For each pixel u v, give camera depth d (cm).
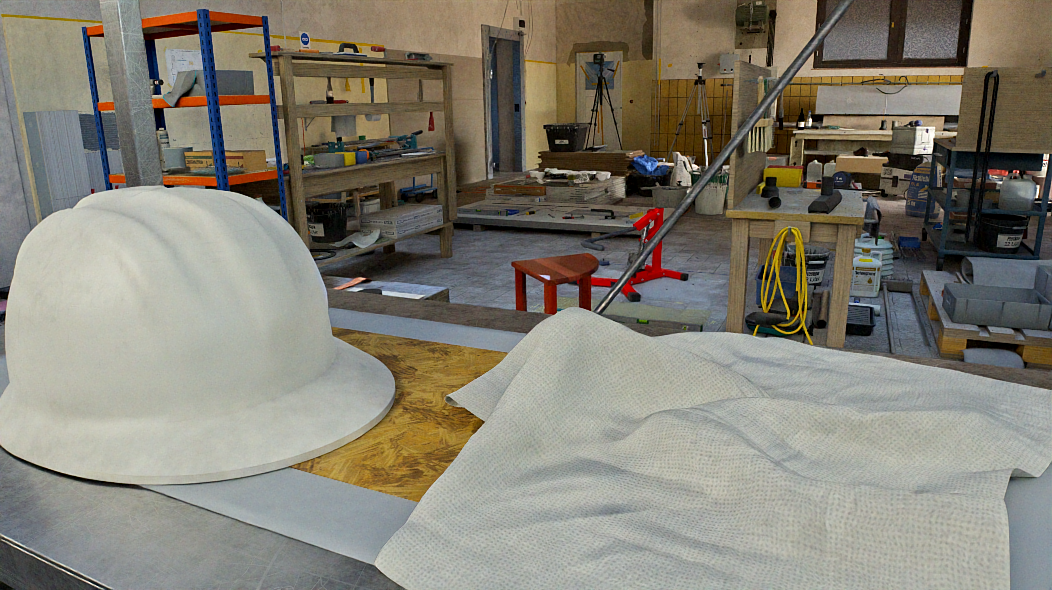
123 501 33.9
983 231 455.4
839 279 239.6
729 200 249.1
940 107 893.5
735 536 29.2
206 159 352.5
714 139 1129.3
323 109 387.3
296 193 369.6
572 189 738.0
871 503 27.6
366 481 35.4
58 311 37.0
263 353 39.9
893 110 918.0
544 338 40.4
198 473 35.2
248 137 635.8
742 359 50.1
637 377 41.6
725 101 1106.7
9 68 444.0
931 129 766.2
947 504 26.3
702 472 32.8
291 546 30.3
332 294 71.4
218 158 318.2
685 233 609.6
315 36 705.0
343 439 39.1
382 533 31.1
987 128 424.6
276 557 29.6
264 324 39.6
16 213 457.0
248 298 39.3
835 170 888.1
